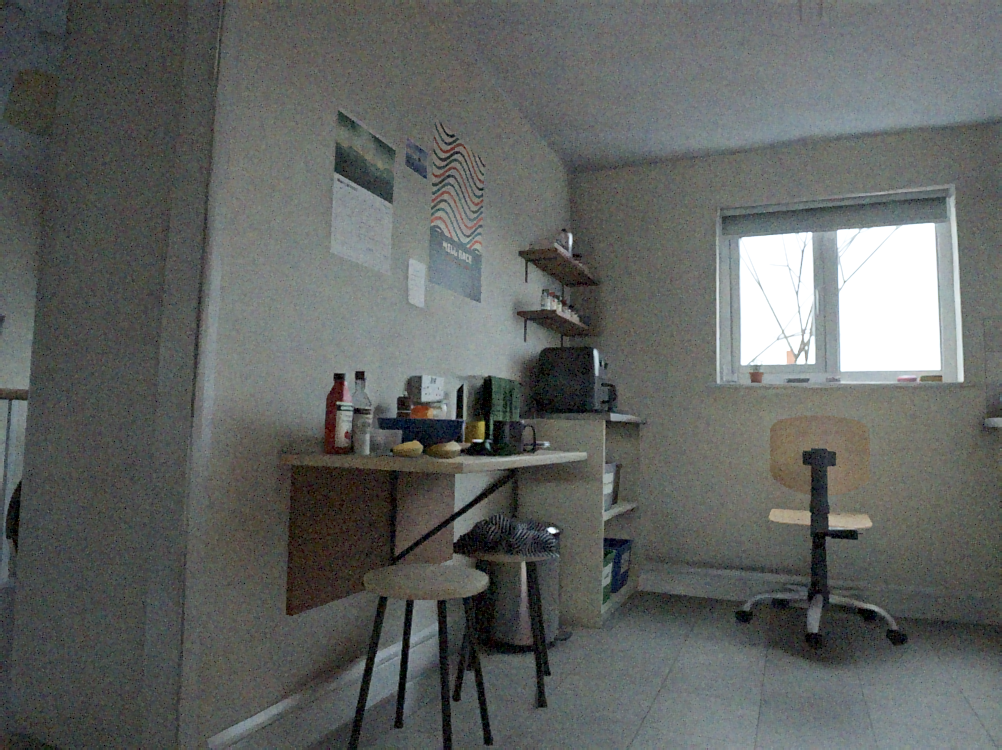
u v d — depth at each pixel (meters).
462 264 2.550
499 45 2.561
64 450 1.662
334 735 1.738
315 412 1.756
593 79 2.797
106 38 1.750
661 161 3.634
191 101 1.470
